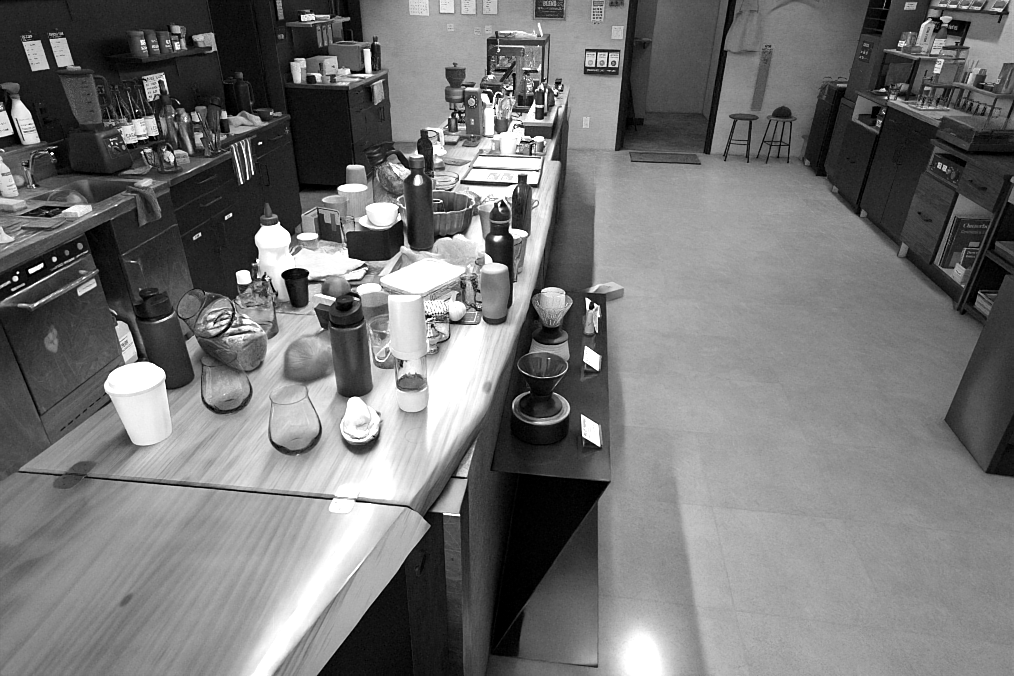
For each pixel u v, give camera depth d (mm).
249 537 1008
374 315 1496
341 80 5608
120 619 882
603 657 1892
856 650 1932
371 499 1086
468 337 1574
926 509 2448
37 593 918
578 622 1986
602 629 1971
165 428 1210
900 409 3011
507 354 1524
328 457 1176
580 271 4369
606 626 1981
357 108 5639
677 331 3642
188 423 1259
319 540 1004
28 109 3005
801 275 4357
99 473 1133
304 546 994
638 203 5709
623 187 6140
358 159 5746
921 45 5221
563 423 1646
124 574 946
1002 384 2566
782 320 3778
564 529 1712
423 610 1249
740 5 6619
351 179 2393
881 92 5420
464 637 1300
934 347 3525
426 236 2035
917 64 4939
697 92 9386
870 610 2053
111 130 3116
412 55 7207
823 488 2535
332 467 1152
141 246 2898
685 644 1934
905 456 2716
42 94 3074
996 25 4483
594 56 6970
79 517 1043
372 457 1177
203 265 3404
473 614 1452
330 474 1136
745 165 6911
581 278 4267
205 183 3374
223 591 921
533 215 2390
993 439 2594
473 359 1484
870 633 1982
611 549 2245
